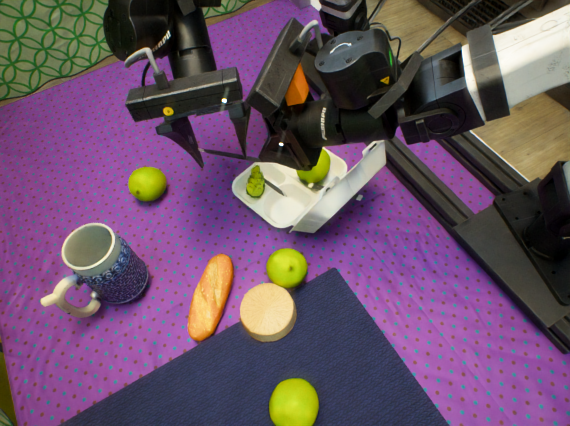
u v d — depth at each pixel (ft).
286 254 2.081
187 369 2.024
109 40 1.473
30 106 3.139
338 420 1.864
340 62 1.262
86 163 2.796
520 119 5.829
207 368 2.020
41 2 2.823
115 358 2.086
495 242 2.129
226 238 2.417
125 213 2.557
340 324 2.095
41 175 2.764
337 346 2.038
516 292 1.982
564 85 5.740
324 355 2.019
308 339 2.065
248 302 2.083
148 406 1.945
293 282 2.066
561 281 1.964
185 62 1.602
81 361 2.088
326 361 2.003
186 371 2.019
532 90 1.229
